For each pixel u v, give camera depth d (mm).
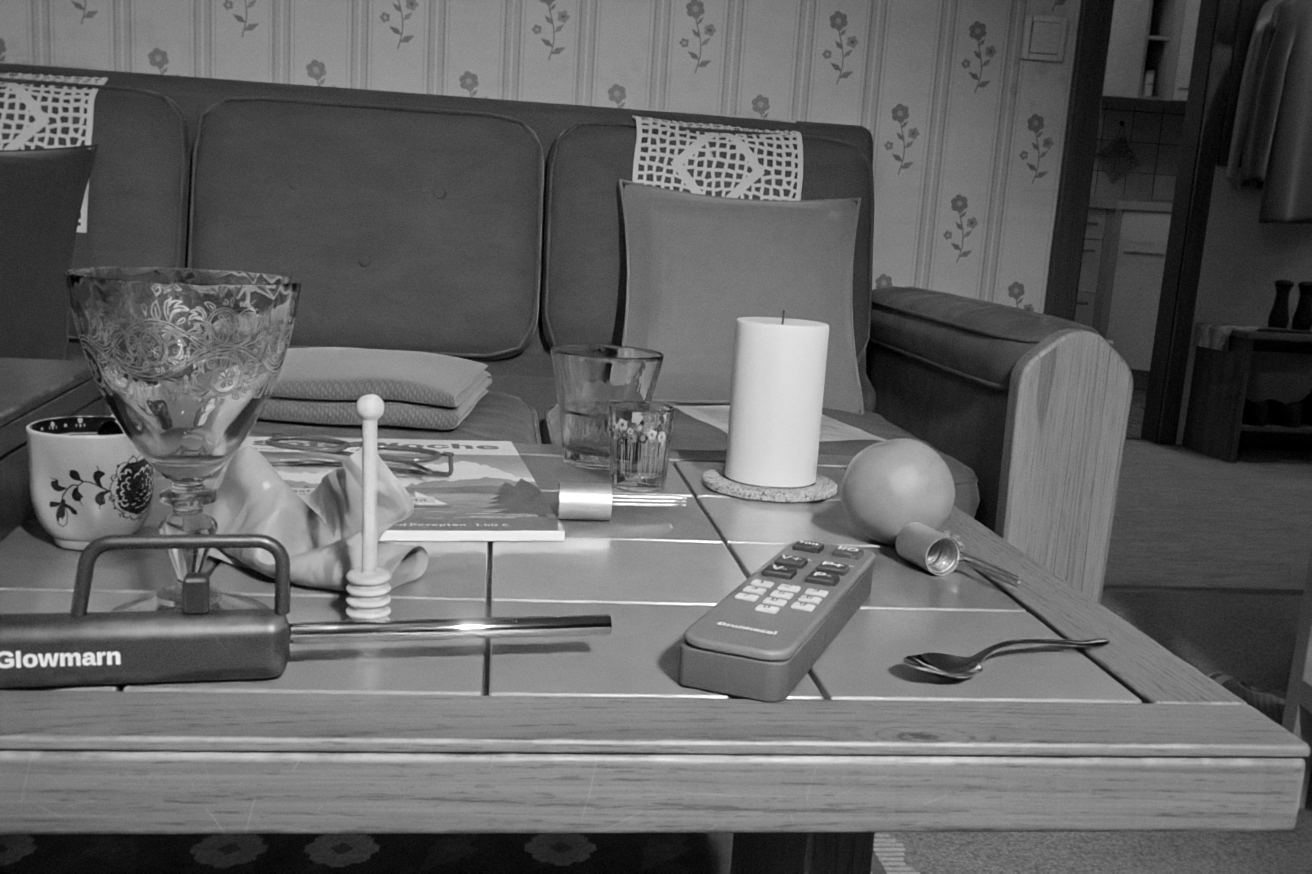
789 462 913
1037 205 2440
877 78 2356
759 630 548
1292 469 4224
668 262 1984
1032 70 2388
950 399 1874
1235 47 4313
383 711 495
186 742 461
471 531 748
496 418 1754
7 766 454
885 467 777
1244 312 4528
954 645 617
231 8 2197
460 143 2088
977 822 507
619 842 1450
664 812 489
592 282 2110
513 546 744
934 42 2355
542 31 2267
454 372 1758
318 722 481
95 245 2000
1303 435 4636
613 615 630
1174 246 4507
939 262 2439
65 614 500
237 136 2041
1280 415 4310
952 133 2393
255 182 2040
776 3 2307
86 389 850
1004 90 2389
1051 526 1644
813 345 902
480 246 2085
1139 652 622
